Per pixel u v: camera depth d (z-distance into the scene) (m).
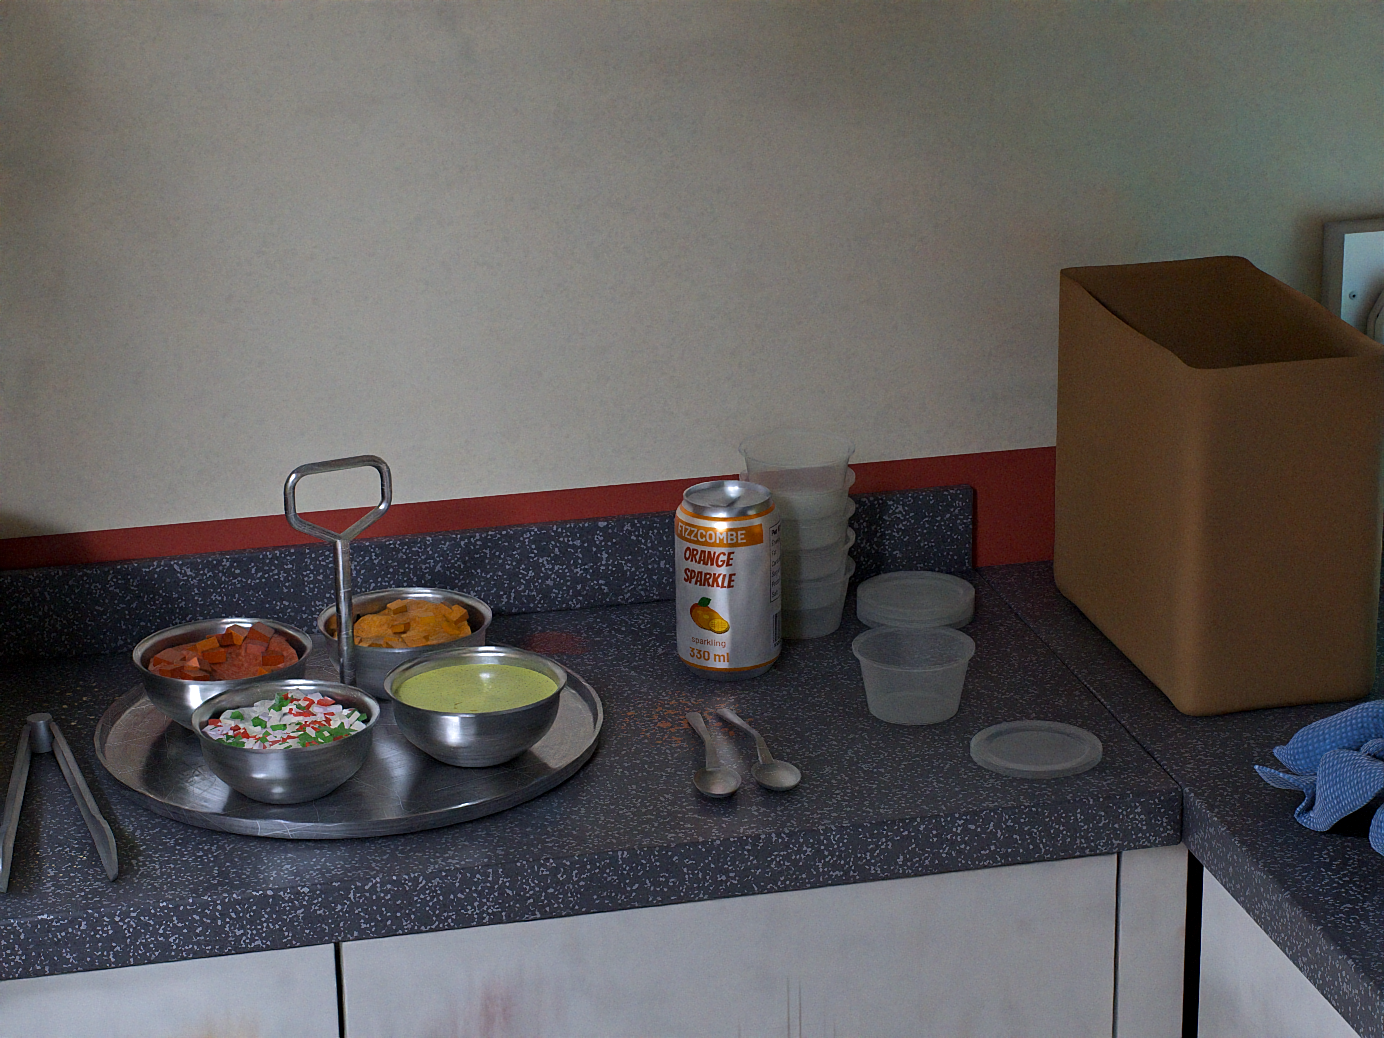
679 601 2.114
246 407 2.164
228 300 2.140
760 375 2.237
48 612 2.162
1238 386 1.983
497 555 2.220
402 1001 1.885
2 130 2.075
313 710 1.972
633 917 1.901
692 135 2.175
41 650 2.169
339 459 1.977
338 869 1.861
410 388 2.185
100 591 2.166
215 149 2.108
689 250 2.199
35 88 2.071
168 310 2.133
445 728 1.950
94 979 1.839
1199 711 2.045
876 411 2.264
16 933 1.810
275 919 1.842
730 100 2.174
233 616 2.191
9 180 2.085
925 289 2.245
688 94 2.166
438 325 2.176
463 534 2.211
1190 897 2.437
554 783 1.952
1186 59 2.236
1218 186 2.270
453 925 1.868
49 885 1.847
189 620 2.185
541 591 2.235
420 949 1.877
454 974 1.887
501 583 2.226
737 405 2.240
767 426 2.250
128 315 2.128
